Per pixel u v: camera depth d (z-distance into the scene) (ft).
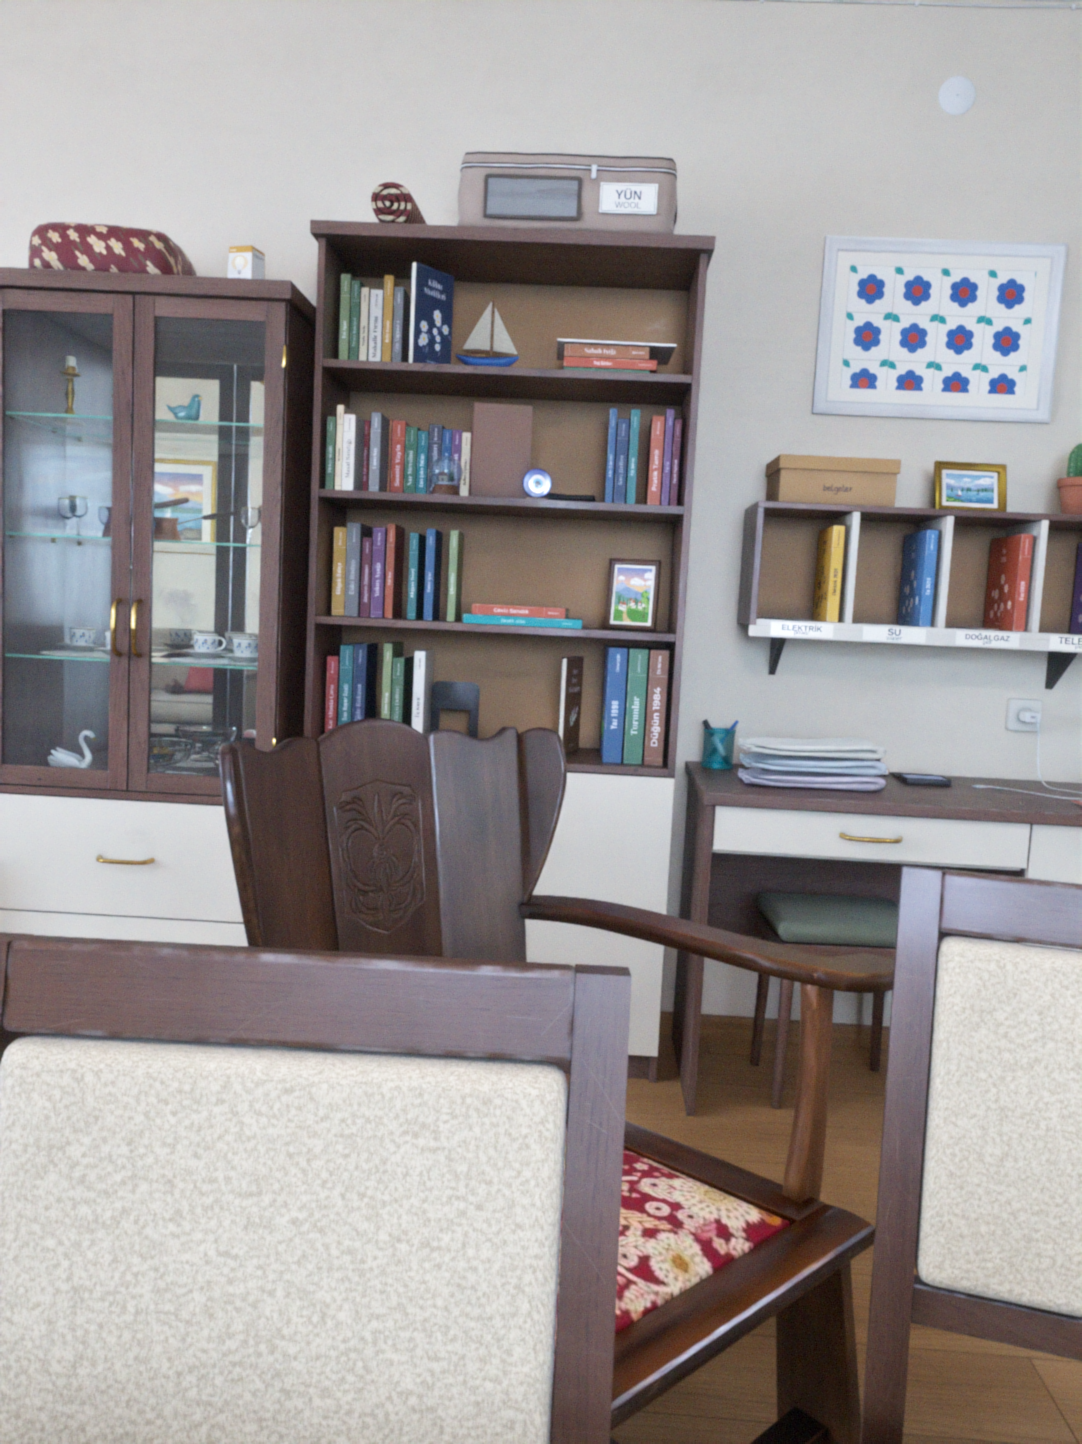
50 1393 2.061
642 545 9.639
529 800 5.809
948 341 9.431
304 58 9.460
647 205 8.426
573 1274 2.080
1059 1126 3.004
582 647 9.741
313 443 8.683
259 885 4.739
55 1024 2.123
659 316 9.456
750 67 9.323
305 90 9.483
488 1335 2.053
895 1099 3.141
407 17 9.396
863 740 8.873
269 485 8.501
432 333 8.819
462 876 5.623
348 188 9.542
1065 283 9.381
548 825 5.781
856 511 8.857
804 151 9.367
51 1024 2.123
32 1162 2.080
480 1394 2.049
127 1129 2.079
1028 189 9.324
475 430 8.938
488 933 5.662
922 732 9.772
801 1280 4.298
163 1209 2.072
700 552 9.705
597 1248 2.082
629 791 8.773
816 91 9.320
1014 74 9.247
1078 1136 2.991
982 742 9.759
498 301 9.498
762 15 9.282
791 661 9.761
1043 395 9.419
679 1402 5.429
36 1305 2.068
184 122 9.547
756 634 8.974
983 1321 3.062
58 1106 2.083
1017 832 8.127
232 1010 2.118
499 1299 2.055
